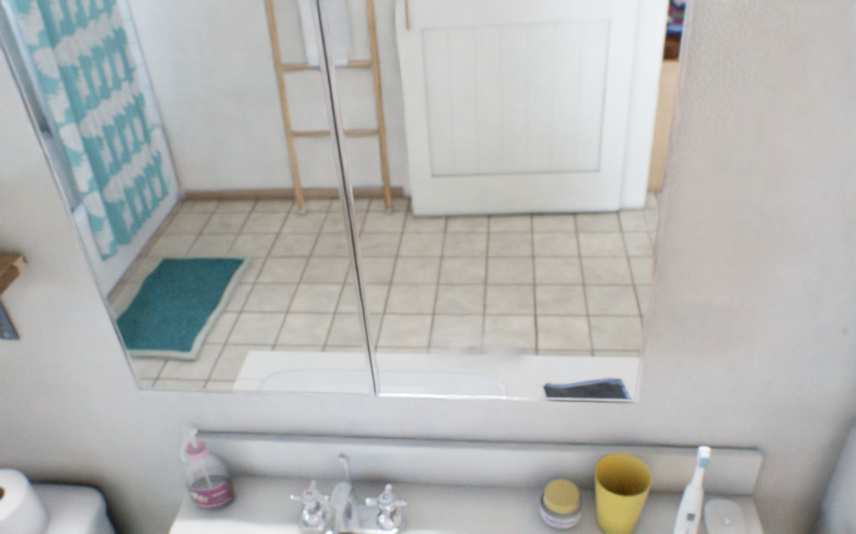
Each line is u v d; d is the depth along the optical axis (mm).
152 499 1344
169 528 1393
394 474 1190
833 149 810
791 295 929
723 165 836
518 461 1138
